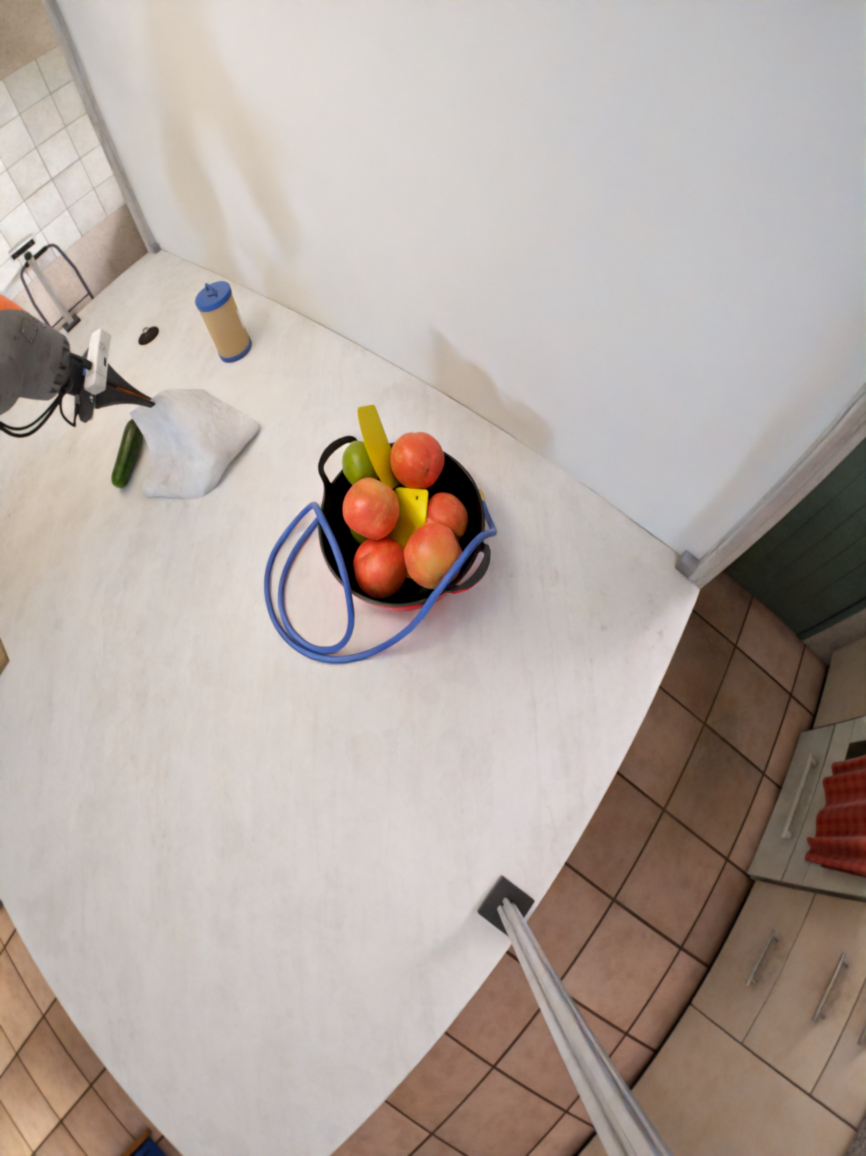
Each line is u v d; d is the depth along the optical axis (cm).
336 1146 38.8
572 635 67.6
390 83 41.6
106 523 78.5
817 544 120.3
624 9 22.6
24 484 84.4
